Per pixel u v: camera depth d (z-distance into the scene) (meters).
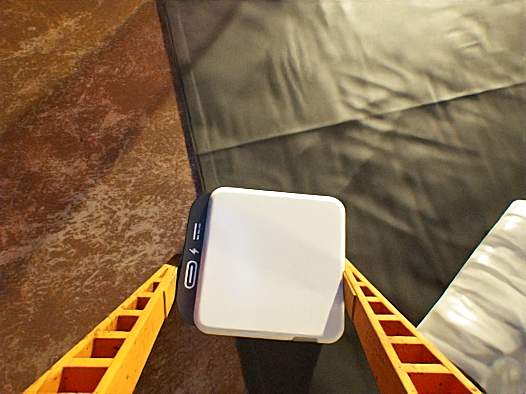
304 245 0.170
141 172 0.208
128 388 0.109
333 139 0.222
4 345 0.174
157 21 0.244
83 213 0.198
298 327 0.158
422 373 0.103
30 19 0.238
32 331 0.177
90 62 0.230
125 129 0.216
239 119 0.222
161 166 0.210
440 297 0.194
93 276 0.187
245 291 0.161
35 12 0.240
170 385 0.173
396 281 0.195
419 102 0.235
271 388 0.174
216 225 0.171
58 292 0.184
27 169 0.204
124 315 0.127
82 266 0.189
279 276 0.165
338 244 0.171
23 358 0.173
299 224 0.173
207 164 0.211
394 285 0.195
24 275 0.185
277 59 0.239
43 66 0.227
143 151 0.212
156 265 0.191
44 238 0.192
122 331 0.129
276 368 0.178
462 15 0.262
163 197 0.204
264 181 0.210
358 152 0.220
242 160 0.213
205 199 0.178
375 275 0.196
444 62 0.247
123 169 0.208
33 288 0.184
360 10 0.257
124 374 0.105
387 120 0.229
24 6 0.241
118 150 0.212
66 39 0.235
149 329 0.129
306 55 0.241
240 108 0.225
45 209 0.197
